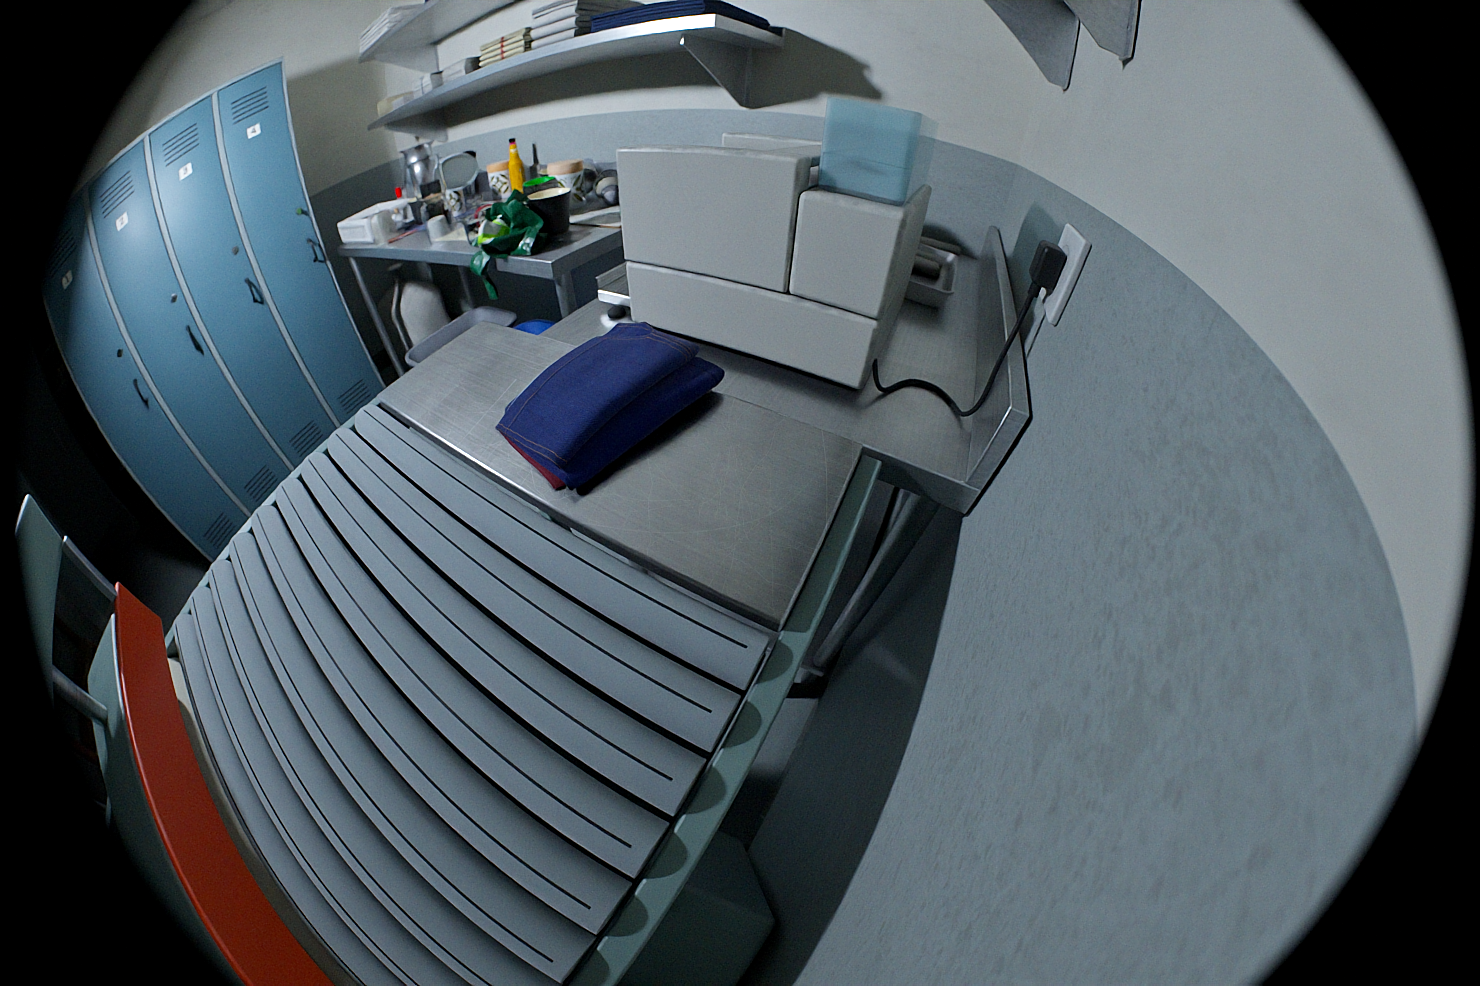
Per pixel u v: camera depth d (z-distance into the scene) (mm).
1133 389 159
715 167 341
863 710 481
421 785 171
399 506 308
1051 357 301
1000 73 561
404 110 839
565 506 322
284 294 931
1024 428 326
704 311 468
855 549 1125
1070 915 55
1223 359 90
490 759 192
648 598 274
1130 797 69
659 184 376
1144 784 67
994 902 89
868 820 259
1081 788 92
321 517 302
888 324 473
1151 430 137
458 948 103
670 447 370
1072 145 306
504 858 153
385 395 411
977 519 378
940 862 140
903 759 271
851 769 386
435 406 398
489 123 1146
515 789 185
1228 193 75
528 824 177
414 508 307
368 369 1444
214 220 504
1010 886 89
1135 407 155
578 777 200
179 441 637
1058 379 273
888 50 633
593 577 283
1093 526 167
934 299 634
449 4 559
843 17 606
